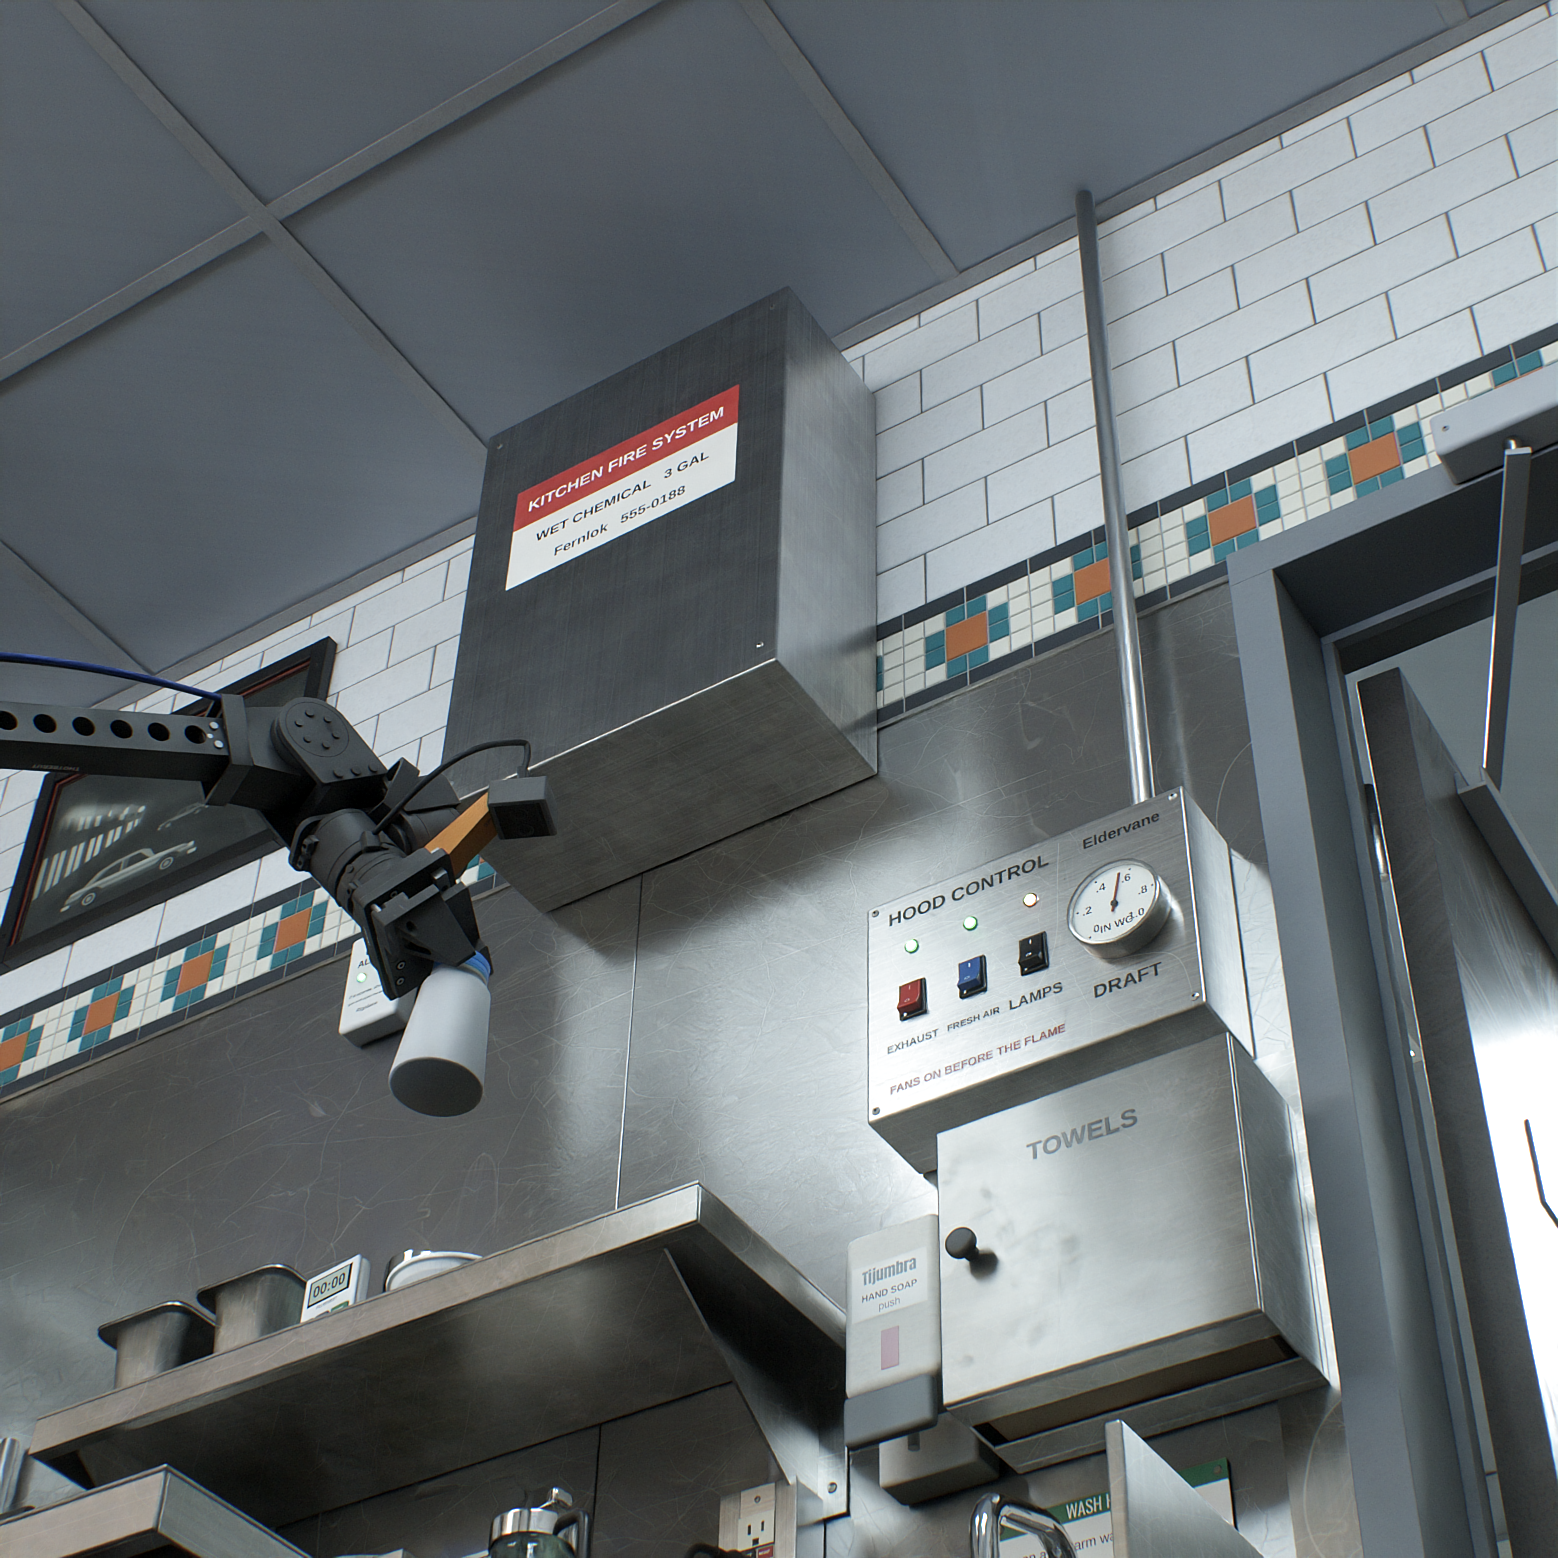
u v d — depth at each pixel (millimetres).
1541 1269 2255
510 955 2870
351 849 1862
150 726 1864
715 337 3030
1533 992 2679
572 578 2889
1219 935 2263
